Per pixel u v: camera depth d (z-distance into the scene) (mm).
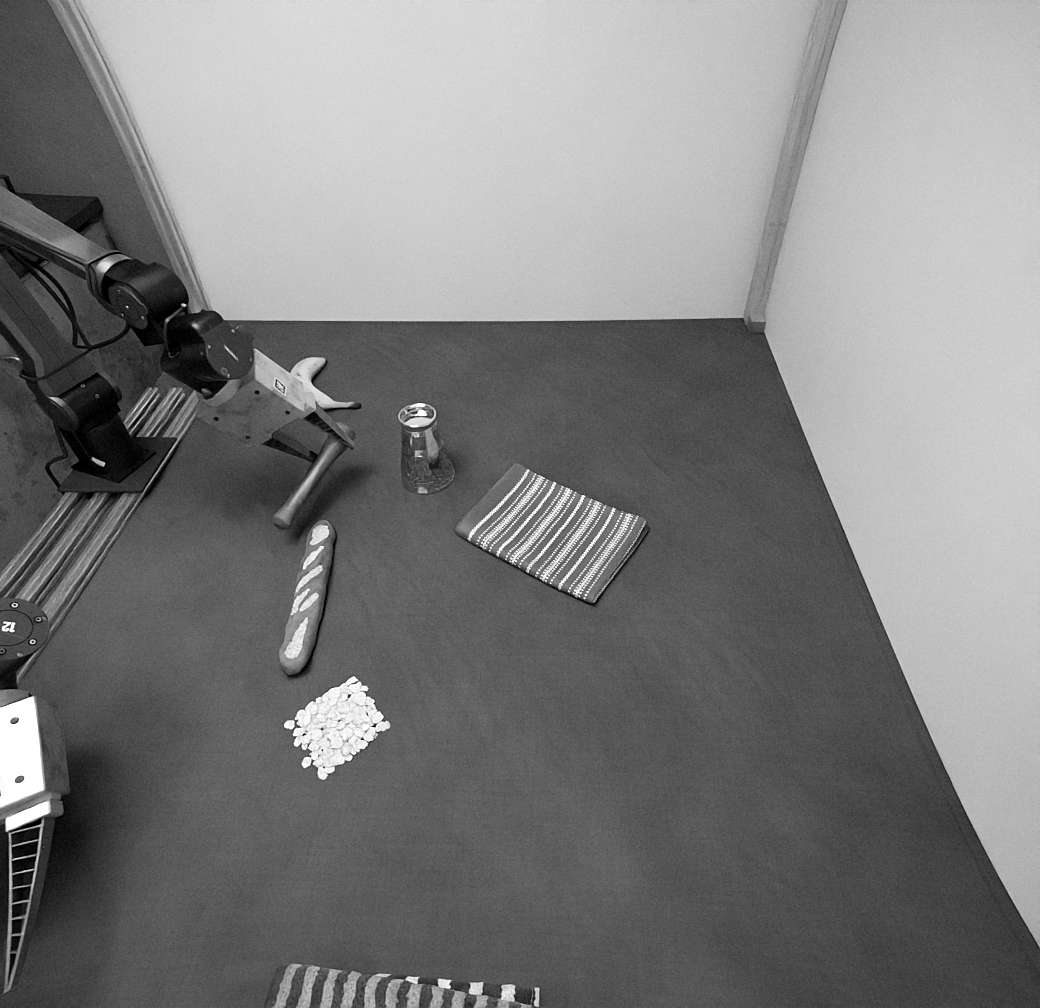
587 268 1337
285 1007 589
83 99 1824
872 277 893
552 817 699
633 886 653
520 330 1396
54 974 636
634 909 640
